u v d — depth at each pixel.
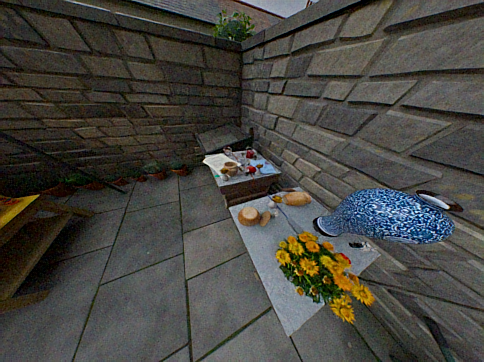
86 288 0.802
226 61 1.075
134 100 1.066
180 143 1.587
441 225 0.208
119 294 0.791
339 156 0.631
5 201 0.781
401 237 0.229
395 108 0.418
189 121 1.397
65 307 0.731
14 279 0.697
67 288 0.796
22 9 0.618
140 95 1.059
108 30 0.752
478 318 0.403
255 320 0.746
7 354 0.598
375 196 0.269
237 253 1.036
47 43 0.715
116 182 1.491
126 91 0.998
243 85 1.233
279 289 0.339
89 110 1.014
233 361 0.627
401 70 0.373
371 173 0.530
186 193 1.556
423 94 0.356
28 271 0.734
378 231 0.252
